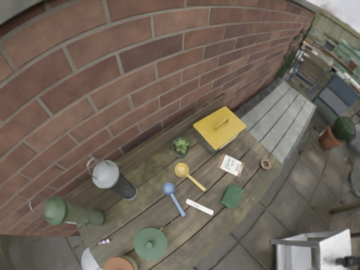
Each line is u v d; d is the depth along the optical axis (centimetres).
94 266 70.1
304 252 85.7
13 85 18.3
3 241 85.0
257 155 70.3
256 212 129.8
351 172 144.5
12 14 9.4
